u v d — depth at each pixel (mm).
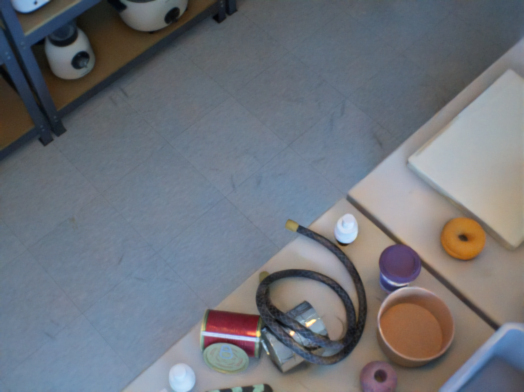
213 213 2438
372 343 1460
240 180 2500
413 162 1633
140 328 2244
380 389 1365
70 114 2639
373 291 1515
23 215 2438
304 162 2534
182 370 1332
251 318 1402
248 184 2492
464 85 2693
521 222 1558
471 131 1672
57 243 2387
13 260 2358
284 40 2803
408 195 1625
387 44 2790
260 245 2379
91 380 2166
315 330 1374
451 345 1458
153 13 2563
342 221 1490
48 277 2328
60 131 2581
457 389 1386
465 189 1598
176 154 2553
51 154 2555
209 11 2753
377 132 2593
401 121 2616
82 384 2161
